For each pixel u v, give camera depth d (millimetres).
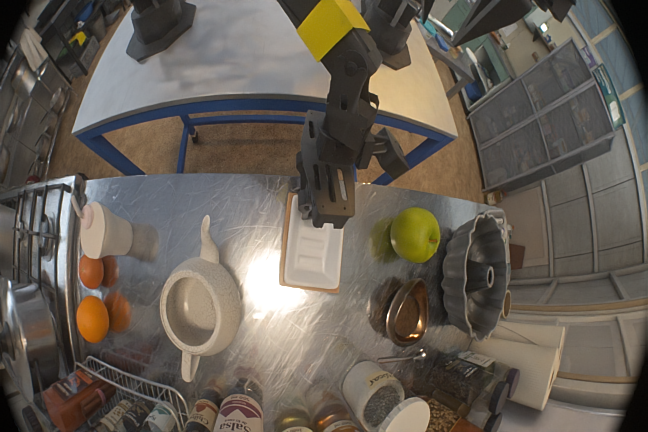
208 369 264
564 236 964
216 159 1167
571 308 421
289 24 361
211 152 1163
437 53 801
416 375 359
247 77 316
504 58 1268
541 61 727
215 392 259
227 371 272
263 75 325
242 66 316
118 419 122
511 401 244
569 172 859
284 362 300
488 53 1378
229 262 302
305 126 243
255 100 337
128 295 238
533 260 1382
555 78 632
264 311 305
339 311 337
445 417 245
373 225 377
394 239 341
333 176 218
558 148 795
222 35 315
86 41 646
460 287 314
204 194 304
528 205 1473
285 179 345
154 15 208
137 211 263
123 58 240
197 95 287
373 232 375
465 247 329
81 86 784
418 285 359
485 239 418
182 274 212
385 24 344
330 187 232
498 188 1834
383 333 352
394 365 349
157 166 1045
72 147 755
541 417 129
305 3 114
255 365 287
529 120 1081
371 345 343
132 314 235
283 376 296
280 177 343
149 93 259
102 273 211
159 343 244
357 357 333
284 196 340
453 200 455
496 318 343
